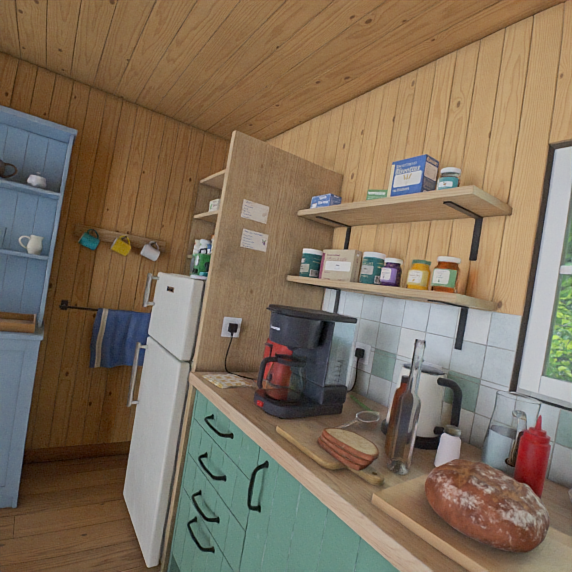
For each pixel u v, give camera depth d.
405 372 1.062
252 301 1.546
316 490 0.745
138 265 2.334
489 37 1.227
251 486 0.942
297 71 1.633
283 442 0.898
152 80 1.916
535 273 1.056
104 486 1.998
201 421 1.352
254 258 1.533
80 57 1.794
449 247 1.252
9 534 1.522
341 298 1.660
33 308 2.001
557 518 0.718
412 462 0.896
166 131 2.355
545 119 1.046
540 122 1.057
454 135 1.292
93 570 1.428
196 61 1.679
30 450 2.080
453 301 0.958
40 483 1.919
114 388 2.315
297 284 1.670
